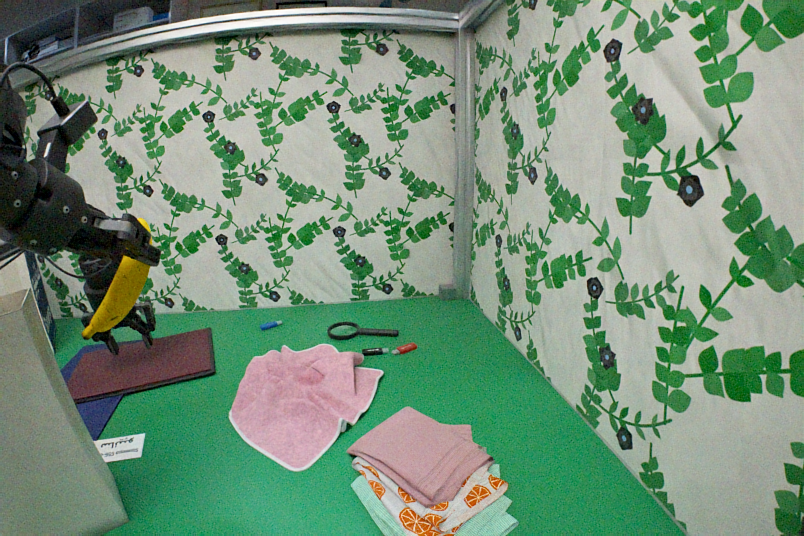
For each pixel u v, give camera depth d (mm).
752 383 200
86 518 235
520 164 593
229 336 726
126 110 667
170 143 716
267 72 706
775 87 154
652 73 278
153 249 328
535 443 412
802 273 158
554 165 489
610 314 393
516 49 543
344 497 345
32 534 185
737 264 218
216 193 774
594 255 419
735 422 212
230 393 527
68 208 207
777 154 167
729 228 224
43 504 200
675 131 267
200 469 367
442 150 829
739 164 205
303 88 732
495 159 694
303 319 815
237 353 654
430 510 301
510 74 581
